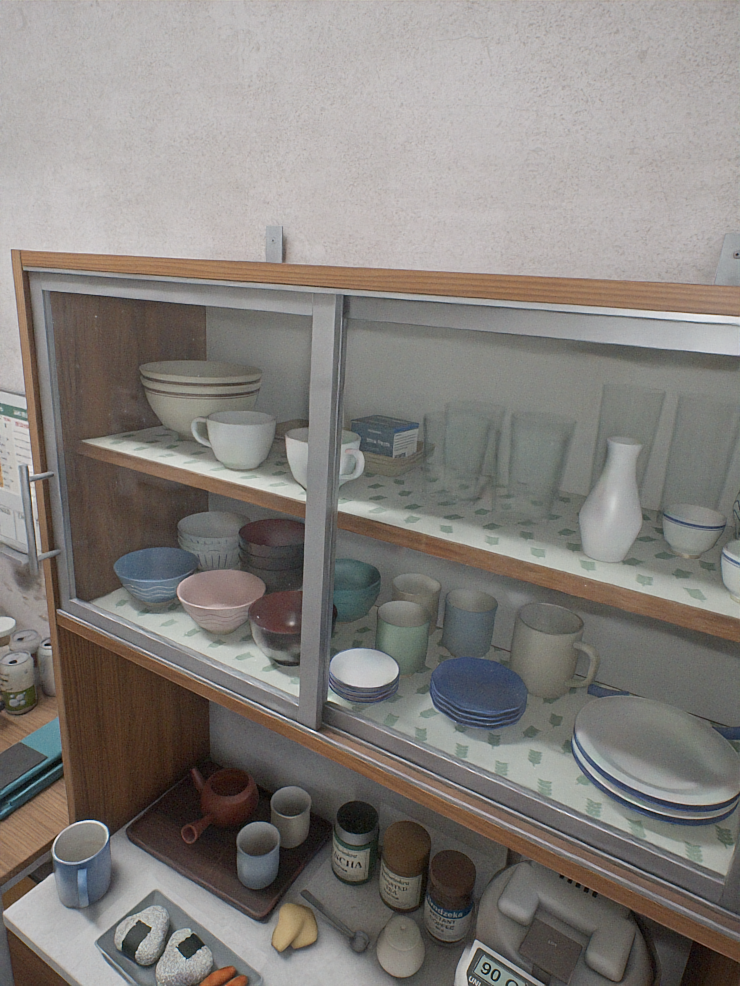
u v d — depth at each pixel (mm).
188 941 887
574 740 666
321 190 883
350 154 848
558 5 684
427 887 968
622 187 694
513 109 732
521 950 689
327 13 819
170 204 1029
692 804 570
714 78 630
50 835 1059
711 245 664
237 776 1173
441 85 767
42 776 1159
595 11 668
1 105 1183
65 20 1052
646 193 683
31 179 1188
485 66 736
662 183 674
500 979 671
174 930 935
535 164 733
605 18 665
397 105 800
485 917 753
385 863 981
